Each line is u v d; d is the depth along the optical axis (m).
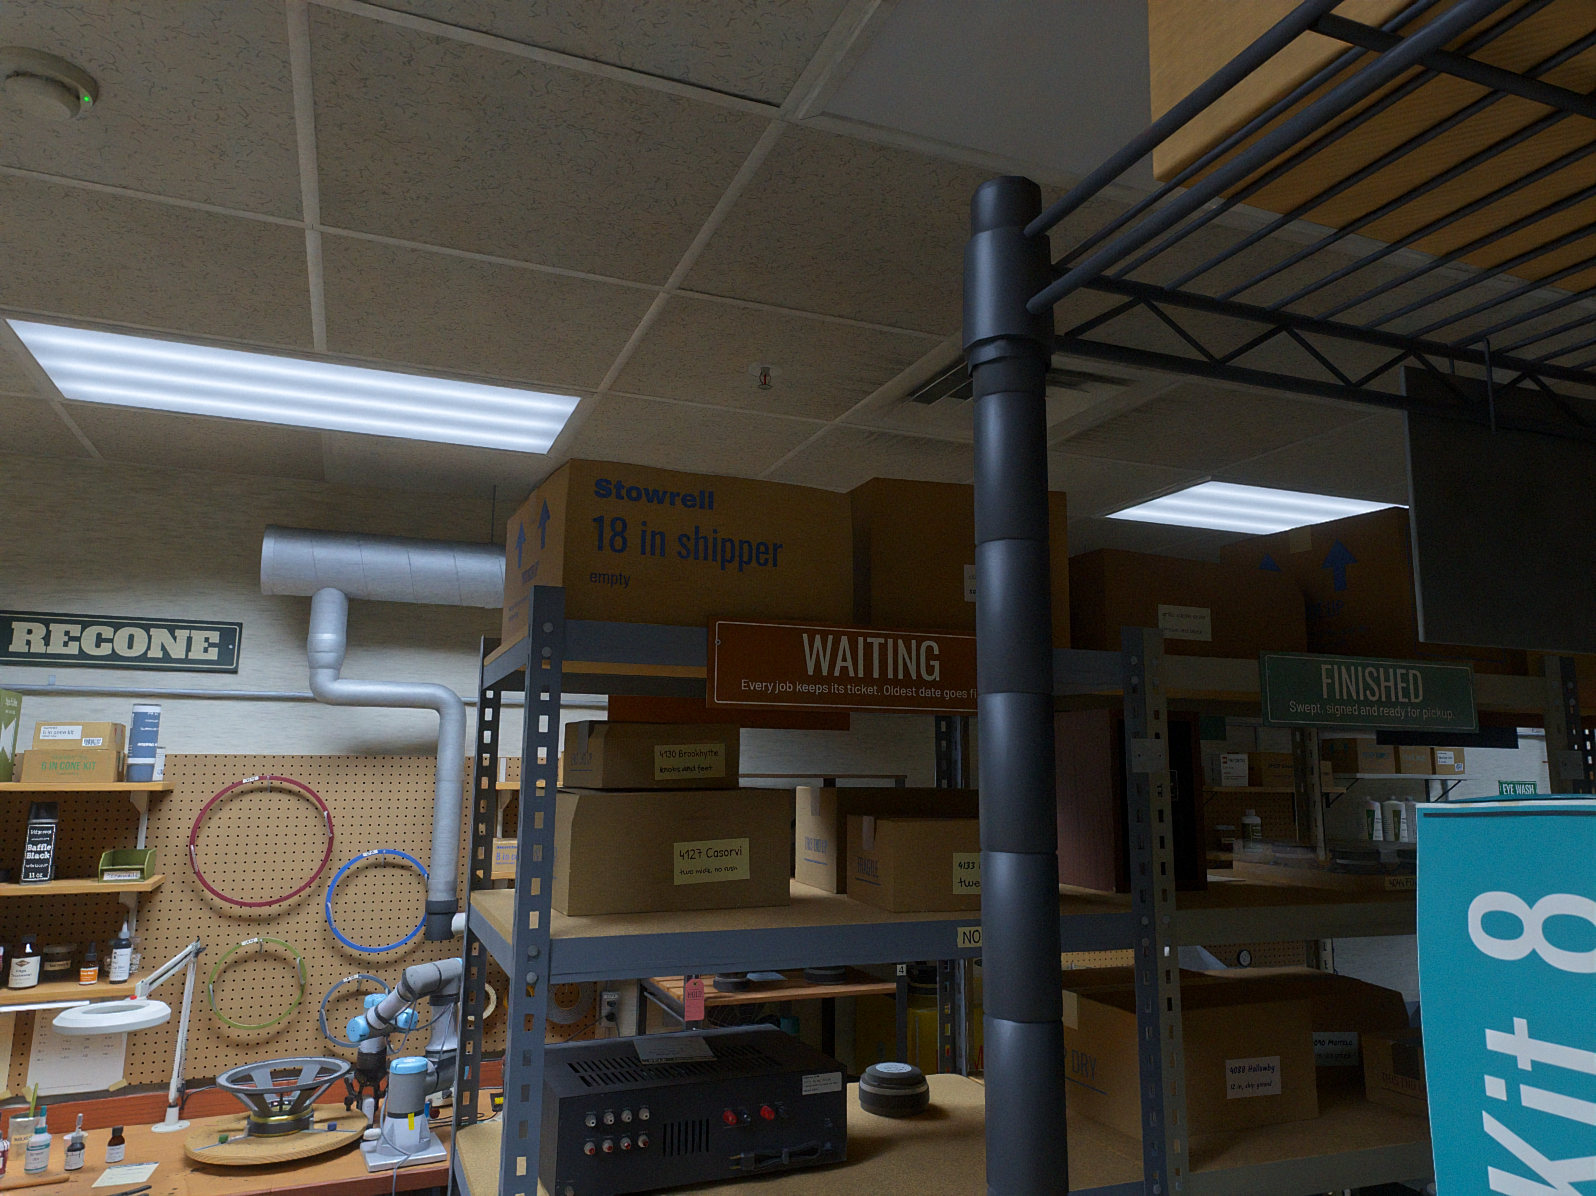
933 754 4.223
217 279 2.084
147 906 3.191
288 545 3.209
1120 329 2.271
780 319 2.236
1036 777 0.357
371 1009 2.964
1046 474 0.378
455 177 1.715
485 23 1.371
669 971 1.365
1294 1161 1.672
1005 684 0.362
